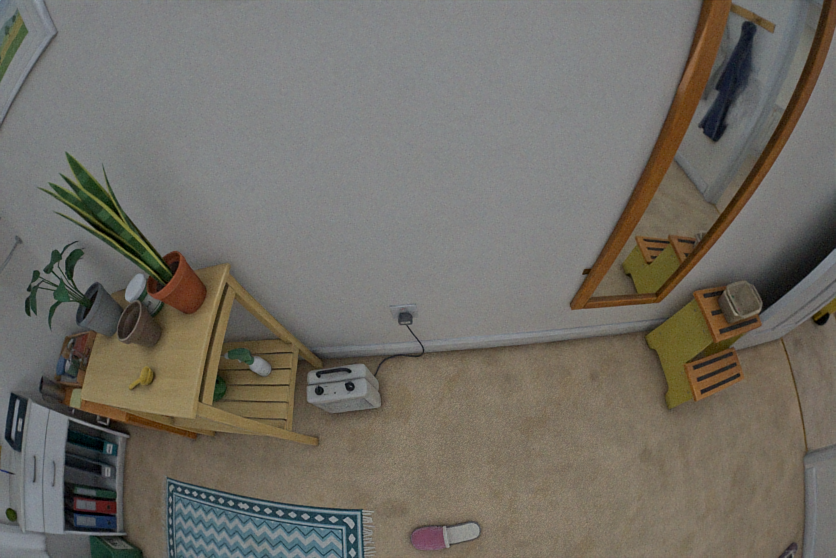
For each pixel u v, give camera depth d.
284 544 0.964
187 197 0.498
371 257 0.750
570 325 1.174
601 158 0.478
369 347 1.251
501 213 0.628
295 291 0.866
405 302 0.958
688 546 0.749
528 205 0.605
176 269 0.556
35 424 0.550
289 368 1.029
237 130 0.396
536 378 1.214
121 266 0.644
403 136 0.456
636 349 1.212
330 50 0.307
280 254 0.710
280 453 1.157
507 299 0.966
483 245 0.725
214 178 0.474
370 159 0.495
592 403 1.135
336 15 0.259
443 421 1.175
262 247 0.679
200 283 0.620
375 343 1.243
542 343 1.280
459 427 1.158
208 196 0.510
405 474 1.091
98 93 0.217
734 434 0.927
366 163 0.502
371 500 1.052
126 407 0.520
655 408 1.077
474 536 0.943
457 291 0.912
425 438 1.150
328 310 0.980
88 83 0.187
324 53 0.309
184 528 0.973
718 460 0.896
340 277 0.819
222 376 1.028
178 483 1.085
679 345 0.982
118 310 0.639
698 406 1.037
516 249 0.740
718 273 0.818
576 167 0.505
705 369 0.900
